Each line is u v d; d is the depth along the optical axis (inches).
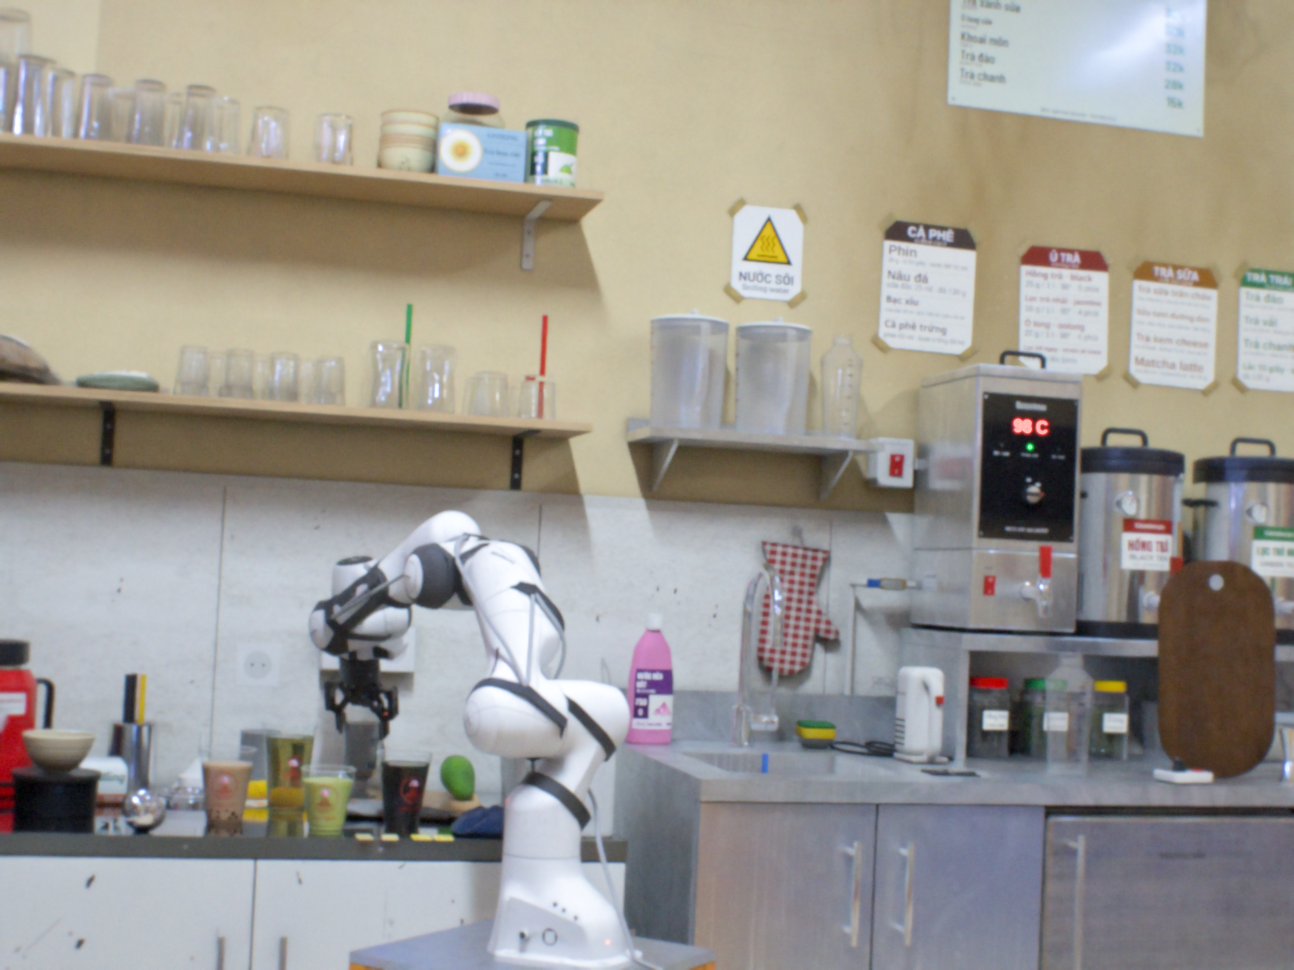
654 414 141.41
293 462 134.00
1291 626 141.83
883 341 146.55
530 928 97.23
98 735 129.11
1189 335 153.97
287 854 108.20
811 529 143.92
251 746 128.23
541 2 140.38
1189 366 153.84
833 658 143.96
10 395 122.54
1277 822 123.64
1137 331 152.66
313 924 108.27
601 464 140.13
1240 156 156.20
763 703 141.54
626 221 141.45
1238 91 156.43
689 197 142.88
